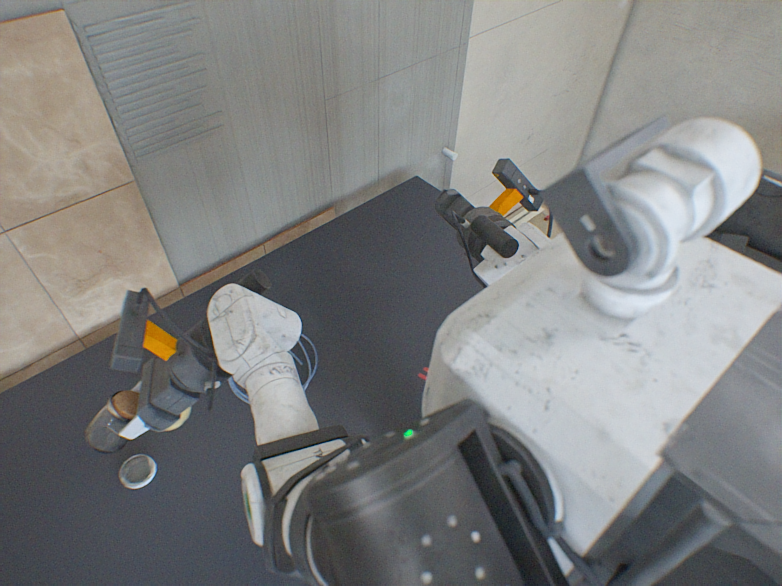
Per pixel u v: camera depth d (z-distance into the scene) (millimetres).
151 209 1189
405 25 1387
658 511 320
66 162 999
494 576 271
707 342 354
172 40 1014
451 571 261
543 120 2227
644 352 348
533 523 321
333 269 1356
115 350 636
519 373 339
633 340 355
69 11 881
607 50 2257
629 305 350
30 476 985
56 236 1067
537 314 371
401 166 1715
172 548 905
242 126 1226
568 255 413
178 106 1092
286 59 1204
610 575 397
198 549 904
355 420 1070
